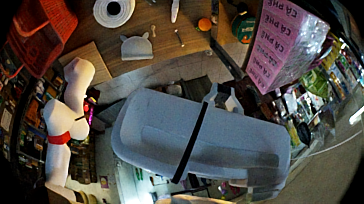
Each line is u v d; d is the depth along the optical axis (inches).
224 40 24.90
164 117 3.82
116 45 18.60
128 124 3.36
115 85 74.52
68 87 13.20
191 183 73.72
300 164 55.30
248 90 97.24
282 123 74.68
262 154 3.39
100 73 21.69
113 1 11.67
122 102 90.13
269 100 90.76
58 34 6.38
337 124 43.06
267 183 2.61
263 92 15.97
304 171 44.46
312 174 31.68
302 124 42.49
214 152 3.38
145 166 2.50
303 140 40.71
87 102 59.52
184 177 2.74
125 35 17.68
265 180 2.67
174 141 3.48
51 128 7.92
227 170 2.50
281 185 2.82
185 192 72.22
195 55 73.96
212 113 4.14
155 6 15.02
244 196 58.76
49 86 29.50
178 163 2.76
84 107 59.60
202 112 4.02
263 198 2.57
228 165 3.05
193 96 82.70
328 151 32.43
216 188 71.65
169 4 15.34
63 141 9.25
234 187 69.40
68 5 7.29
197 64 81.38
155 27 18.39
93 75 21.26
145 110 3.88
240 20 18.57
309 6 6.84
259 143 3.56
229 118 4.09
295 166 56.81
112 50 19.09
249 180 2.72
